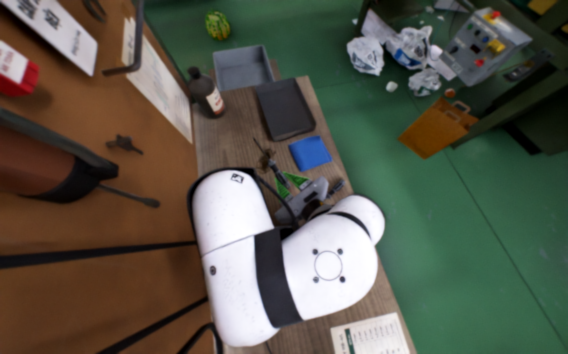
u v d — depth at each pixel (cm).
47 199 18.0
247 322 14.4
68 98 25.6
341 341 53.4
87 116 27.8
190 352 38.1
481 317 124.9
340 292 13.8
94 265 23.8
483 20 112.4
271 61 123.9
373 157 166.6
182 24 227.3
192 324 41.0
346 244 14.7
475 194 155.9
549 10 98.1
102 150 28.9
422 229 144.8
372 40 197.0
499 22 111.2
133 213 32.0
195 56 208.1
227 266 15.7
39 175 16.0
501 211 151.1
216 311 15.4
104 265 25.0
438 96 193.6
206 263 16.6
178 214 45.9
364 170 161.9
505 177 162.0
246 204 18.4
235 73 118.9
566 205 153.9
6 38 20.3
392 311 56.3
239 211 17.7
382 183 157.9
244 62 120.1
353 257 14.3
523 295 129.9
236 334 14.4
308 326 54.6
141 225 33.2
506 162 167.3
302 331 54.1
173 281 38.1
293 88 87.0
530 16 107.8
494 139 175.8
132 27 45.4
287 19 234.5
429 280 132.2
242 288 15.0
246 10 239.5
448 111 128.9
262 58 120.8
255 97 84.8
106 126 30.8
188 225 49.5
